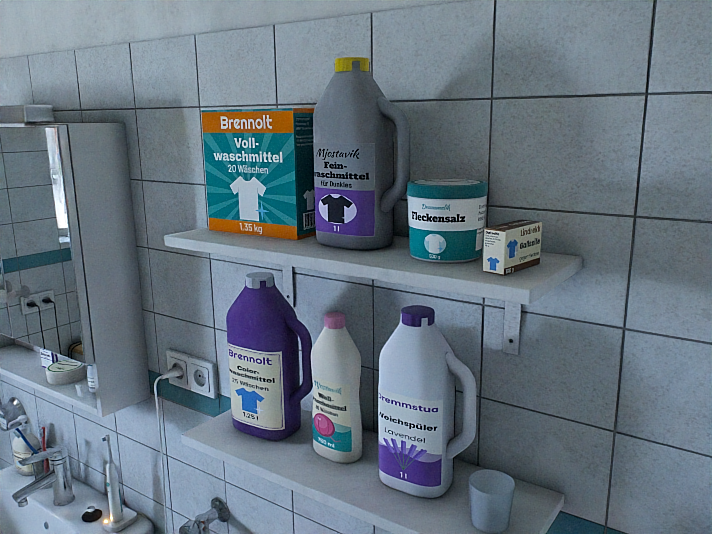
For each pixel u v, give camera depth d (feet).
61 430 5.884
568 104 2.669
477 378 3.191
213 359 4.381
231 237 3.298
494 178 2.925
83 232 4.273
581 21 2.575
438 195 2.579
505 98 2.826
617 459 2.854
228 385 4.343
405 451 2.992
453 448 2.958
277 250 2.959
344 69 2.828
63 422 5.830
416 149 3.132
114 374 4.618
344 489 3.095
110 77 4.417
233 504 4.580
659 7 2.405
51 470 5.402
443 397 2.894
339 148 2.859
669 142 2.477
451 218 2.597
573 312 2.836
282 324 3.420
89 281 4.356
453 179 2.833
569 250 2.790
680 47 2.391
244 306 3.470
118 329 4.597
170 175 4.255
